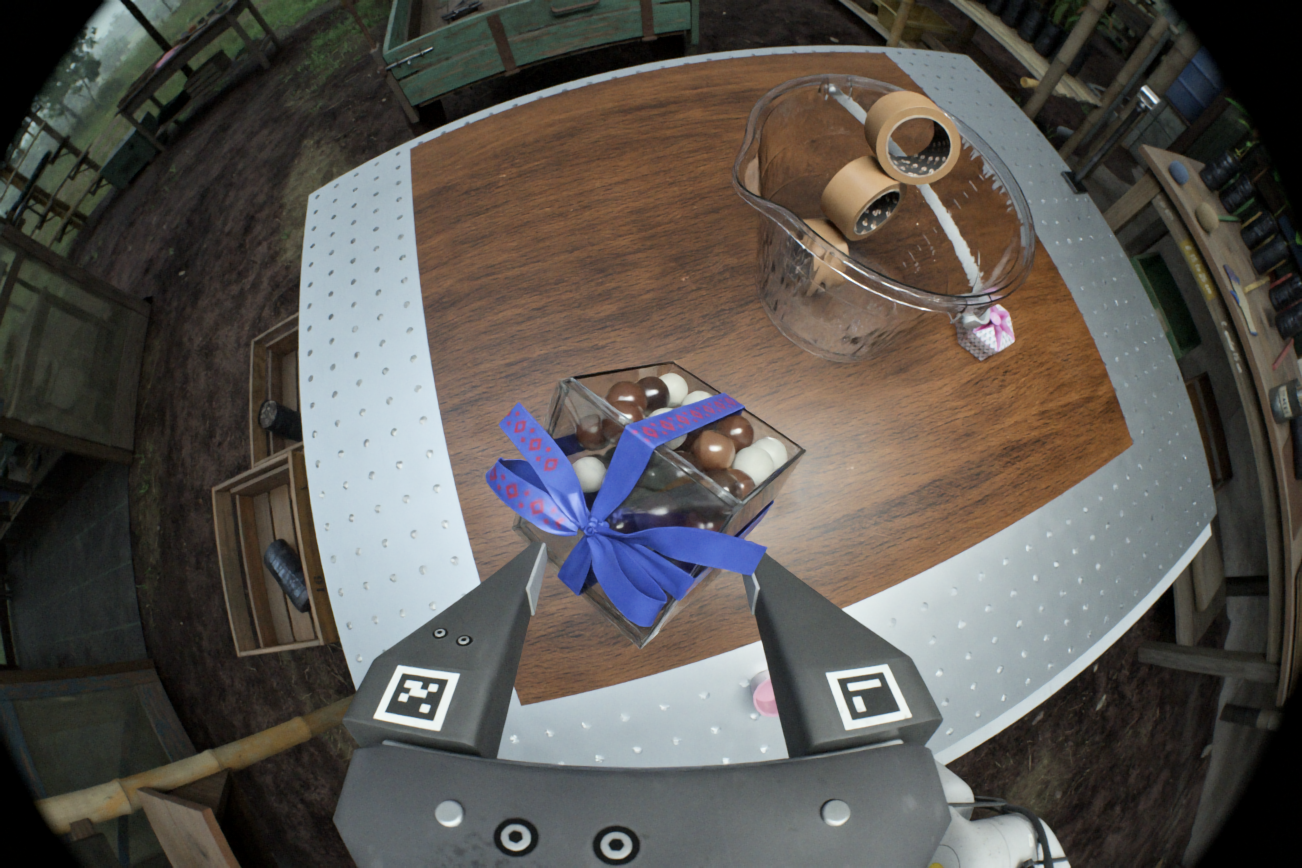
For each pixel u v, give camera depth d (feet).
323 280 2.209
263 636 2.903
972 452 1.762
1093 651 1.502
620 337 1.977
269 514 3.283
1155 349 1.750
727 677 1.679
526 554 0.529
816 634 0.386
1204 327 3.942
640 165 2.168
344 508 1.930
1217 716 2.565
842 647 0.366
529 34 3.016
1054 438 1.732
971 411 1.797
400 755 0.248
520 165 2.234
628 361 1.953
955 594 1.658
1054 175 2.040
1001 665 1.562
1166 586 1.484
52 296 3.246
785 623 0.406
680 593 0.518
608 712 1.684
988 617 1.616
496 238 2.138
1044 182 2.030
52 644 4.451
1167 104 3.010
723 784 0.241
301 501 2.816
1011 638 1.581
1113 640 1.491
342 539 1.902
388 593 1.838
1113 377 1.753
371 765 0.237
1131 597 1.512
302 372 2.098
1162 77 1.865
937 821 0.190
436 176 2.280
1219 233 1.604
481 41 2.928
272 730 2.519
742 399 1.885
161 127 6.699
